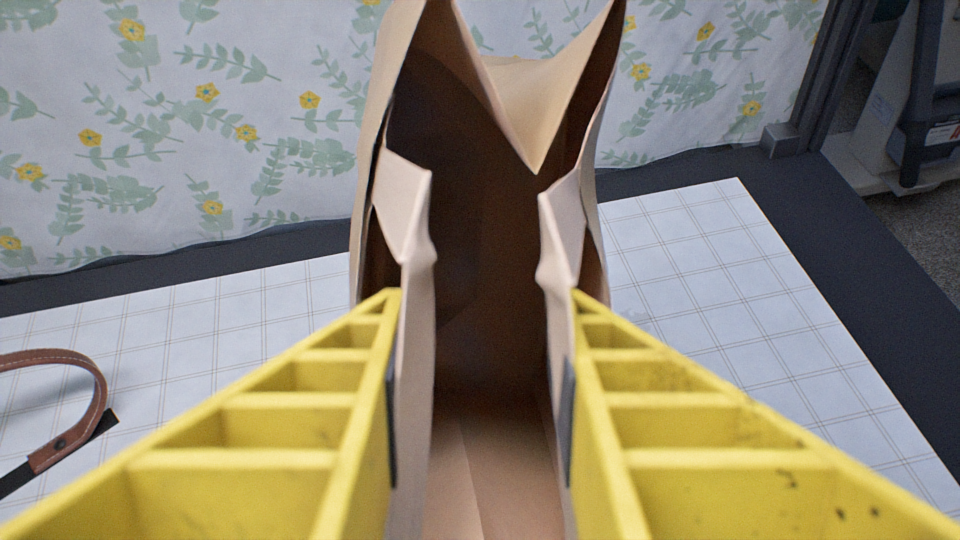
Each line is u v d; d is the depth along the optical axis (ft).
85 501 0.277
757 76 3.237
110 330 2.919
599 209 3.246
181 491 0.296
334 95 2.823
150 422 2.618
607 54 0.932
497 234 1.507
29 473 2.493
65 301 3.043
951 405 2.499
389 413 0.373
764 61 3.181
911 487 2.308
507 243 1.512
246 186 3.077
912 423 2.458
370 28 2.656
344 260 3.115
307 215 3.275
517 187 1.487
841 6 2.905
